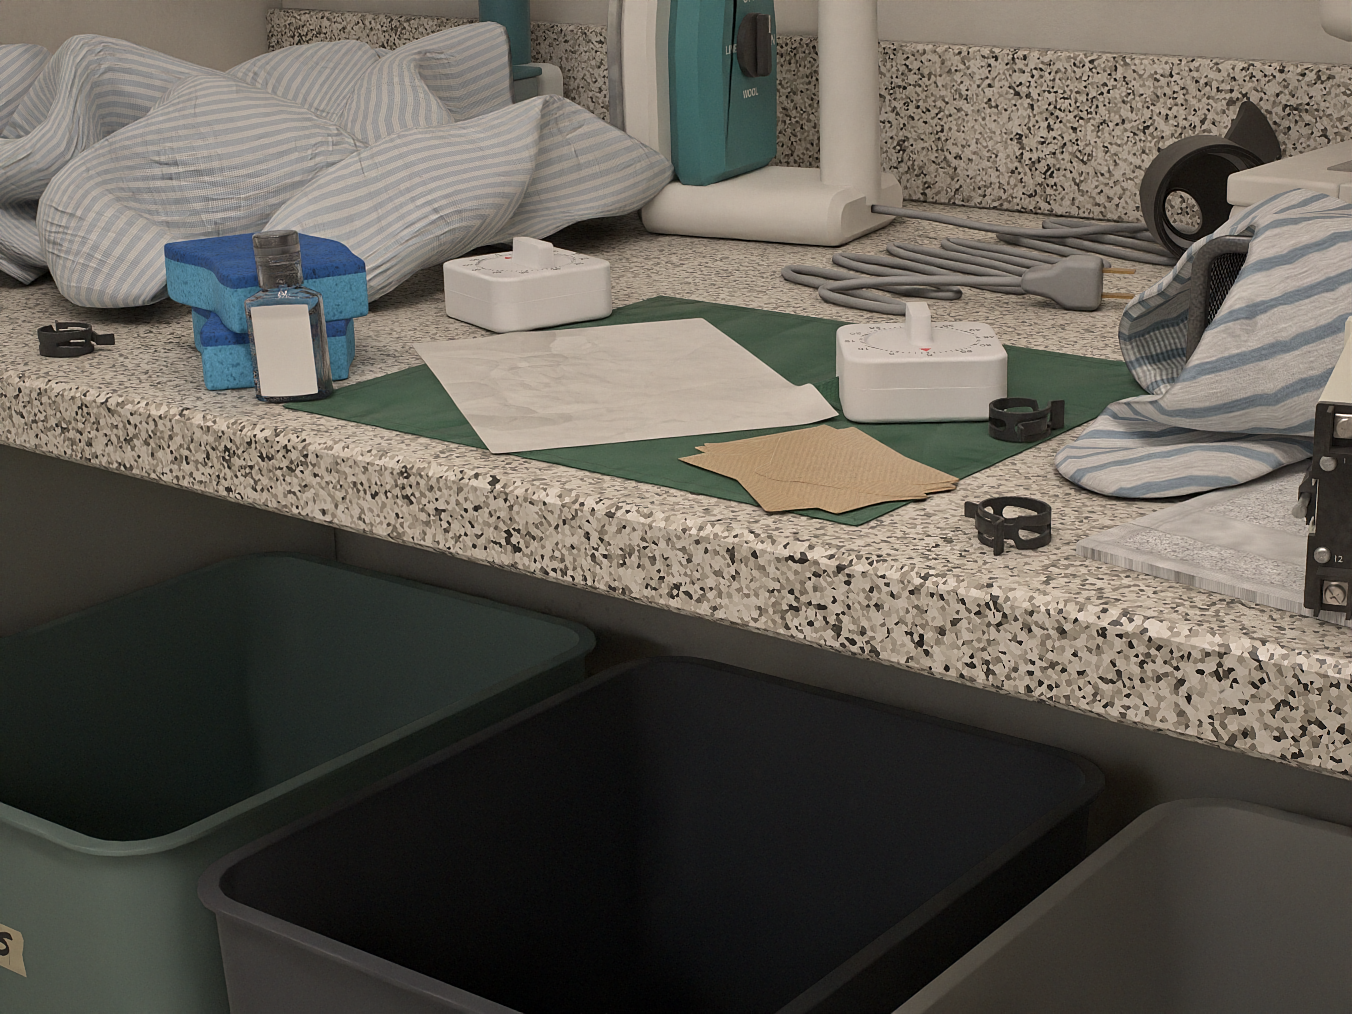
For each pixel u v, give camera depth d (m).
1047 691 0.740
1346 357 0.734
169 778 1.750
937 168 1.435
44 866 1.336
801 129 1.493
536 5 1.638
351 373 1.047
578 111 1.281
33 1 1.620
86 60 1.250
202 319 1.076
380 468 0.916
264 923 1.197
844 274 1.217
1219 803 1.312
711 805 1.563
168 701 1.739
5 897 1.374
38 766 1.649
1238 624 0.707
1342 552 0.697
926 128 1.433
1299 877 1.292
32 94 1.303
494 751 1.436
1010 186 1.406
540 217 1.272
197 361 1.077
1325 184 1.042
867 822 1.483
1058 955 1.210
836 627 0.789
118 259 1.142
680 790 1.571
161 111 1.185
